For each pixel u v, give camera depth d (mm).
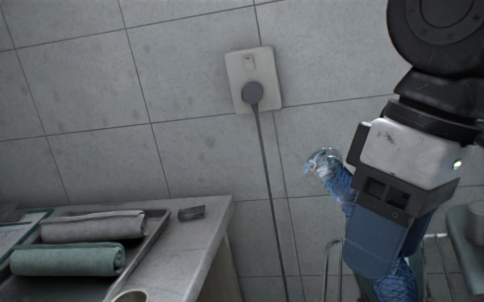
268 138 930
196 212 884
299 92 881
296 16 830
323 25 826
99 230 836
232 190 994
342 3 805
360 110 869
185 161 992
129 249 823
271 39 855
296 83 876
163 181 1023
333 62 846
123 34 914
